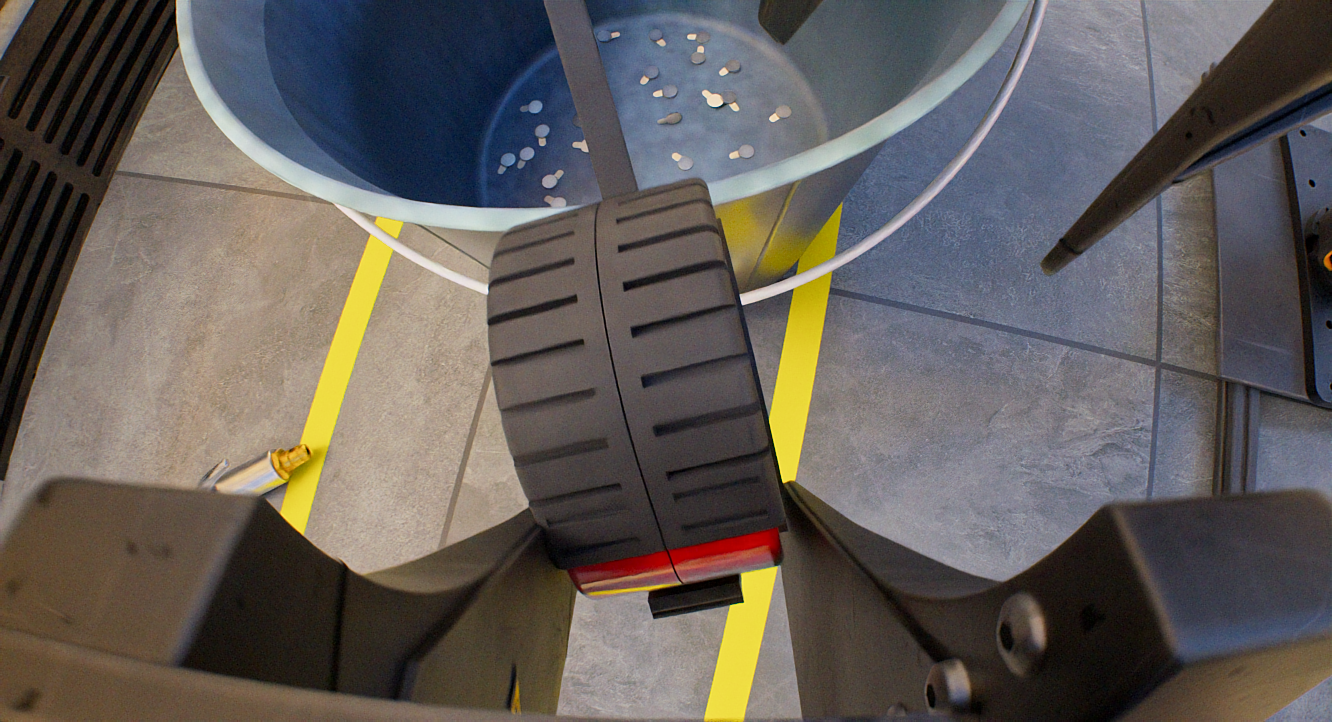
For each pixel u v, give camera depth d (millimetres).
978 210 419
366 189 196
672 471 109
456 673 71
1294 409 367
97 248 475
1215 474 360
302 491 410
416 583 76
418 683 61
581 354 105
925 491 380
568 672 371
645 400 104
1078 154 424
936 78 179
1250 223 374
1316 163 370
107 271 468
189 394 434
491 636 84
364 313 436
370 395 422
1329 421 362
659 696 364
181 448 424
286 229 459
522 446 106
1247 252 370
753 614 371
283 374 431
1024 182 421
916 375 397
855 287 413
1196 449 369
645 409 104
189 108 500
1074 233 106
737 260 290
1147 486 367
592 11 457
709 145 438
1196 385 378
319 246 452
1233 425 351
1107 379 385
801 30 418
